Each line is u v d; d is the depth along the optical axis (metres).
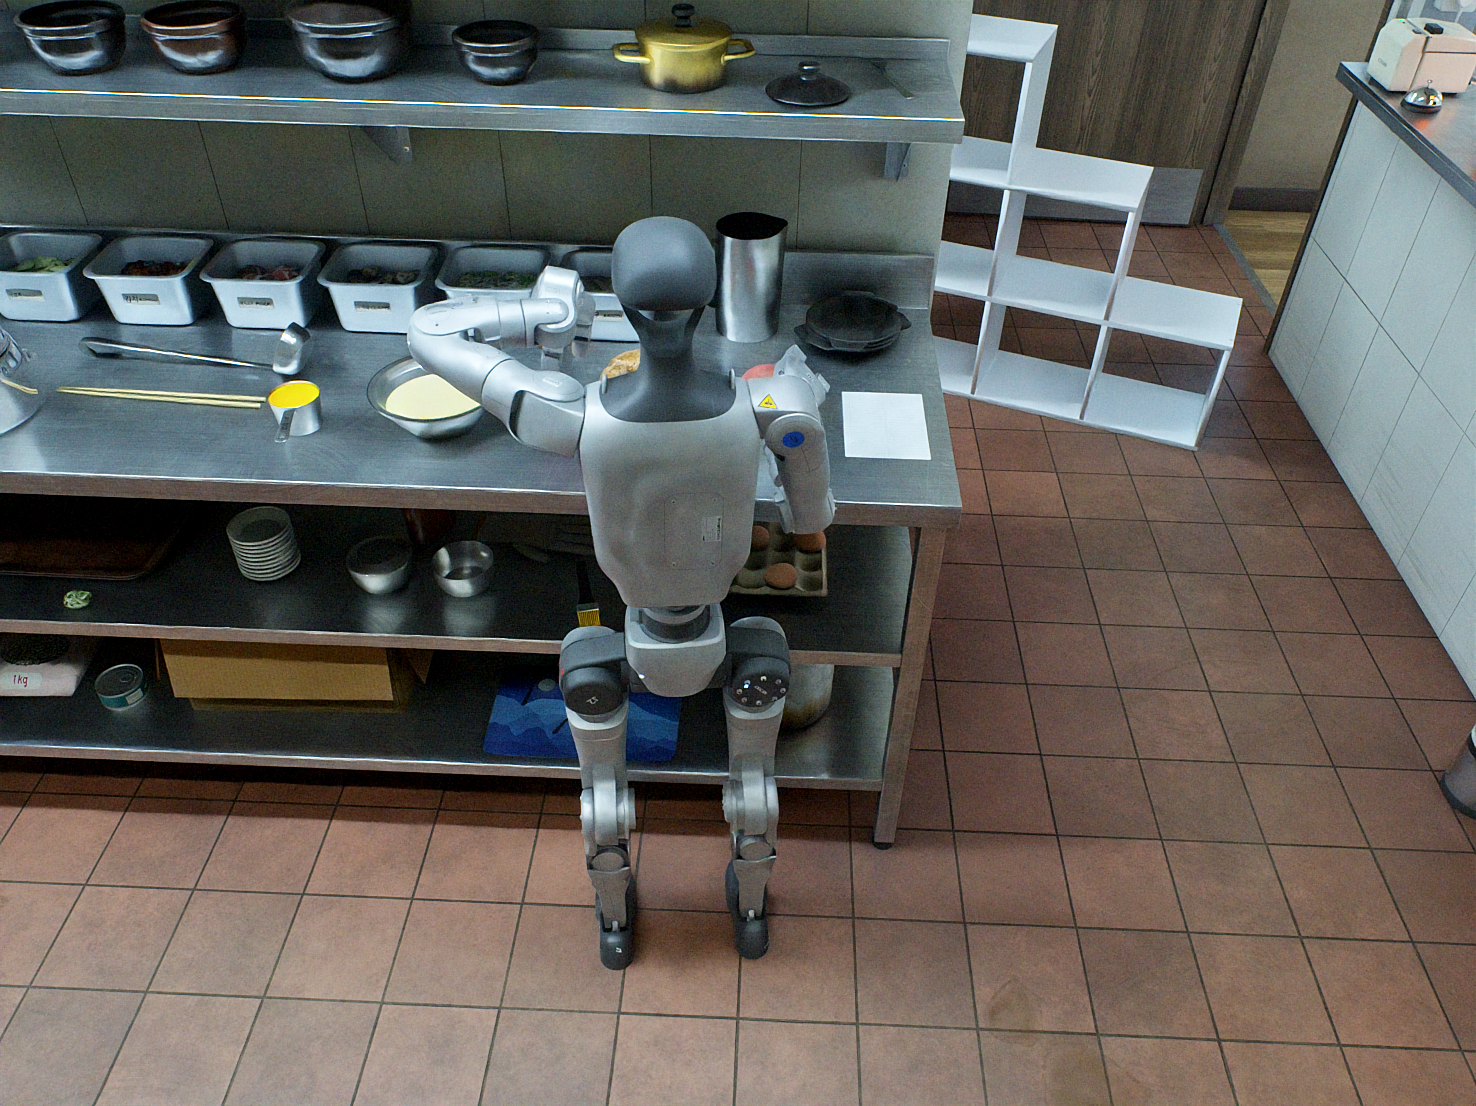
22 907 2.060
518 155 1.922
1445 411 2.666
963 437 3.248
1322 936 2.063
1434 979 2.002
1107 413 3.327
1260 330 3.749
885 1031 1.913
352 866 2.137
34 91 1.614
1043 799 2.284
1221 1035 1.918
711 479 1.319
